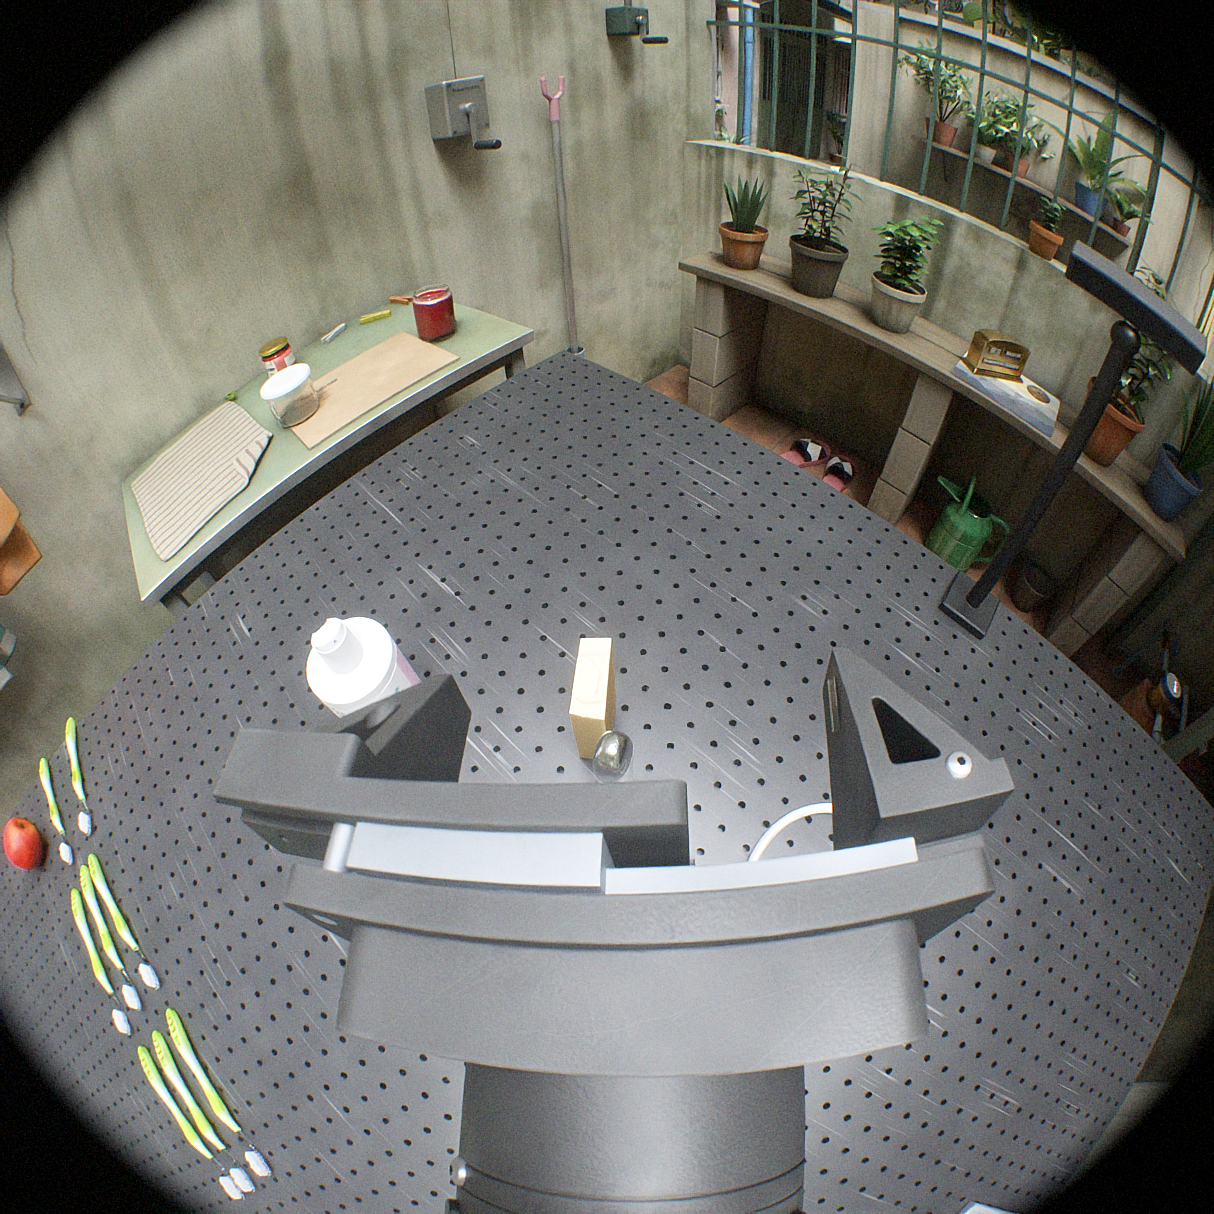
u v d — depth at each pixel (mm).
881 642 484
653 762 433
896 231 910
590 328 1614
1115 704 419
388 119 725
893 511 1444
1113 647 1216
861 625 496
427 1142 248
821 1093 266
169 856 371
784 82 4182
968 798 86
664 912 61
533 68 820
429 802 77
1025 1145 173
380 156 785
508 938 61
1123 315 204
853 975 53
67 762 415
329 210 802
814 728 441
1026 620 1346
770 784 417
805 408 1783
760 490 599
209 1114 218
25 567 521
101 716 455
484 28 654
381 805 77
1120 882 313
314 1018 304
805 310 1212
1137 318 193
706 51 1028
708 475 614
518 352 932
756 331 1632
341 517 605
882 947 55
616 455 644
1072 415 989
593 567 545
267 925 347
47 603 724
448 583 541
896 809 89
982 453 1353
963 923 330
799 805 405
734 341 1575
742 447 642
